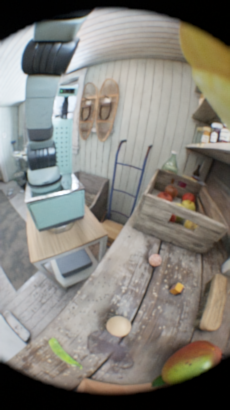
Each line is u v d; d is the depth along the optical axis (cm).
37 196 36.4
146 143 94.0
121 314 14.2
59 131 42.5
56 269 77.8
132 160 109.1
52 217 43.8
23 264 82.4
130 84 67.1
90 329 10.8
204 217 22.3
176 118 68.7
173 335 8.3
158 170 52.1
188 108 57.9
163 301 16.2
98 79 73.6
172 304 15.2
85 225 59.4
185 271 22.4
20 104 143.3
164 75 47.9
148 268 23.9
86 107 93.4
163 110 70.2
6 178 216.8
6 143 177.3
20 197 178.6
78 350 6.1
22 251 94.4
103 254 68.6
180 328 9.4
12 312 35.5
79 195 46.6
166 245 30.4
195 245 26.4
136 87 67.0
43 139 26.3
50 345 5.3
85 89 86.0
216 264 22.5
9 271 68.9
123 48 30.8
